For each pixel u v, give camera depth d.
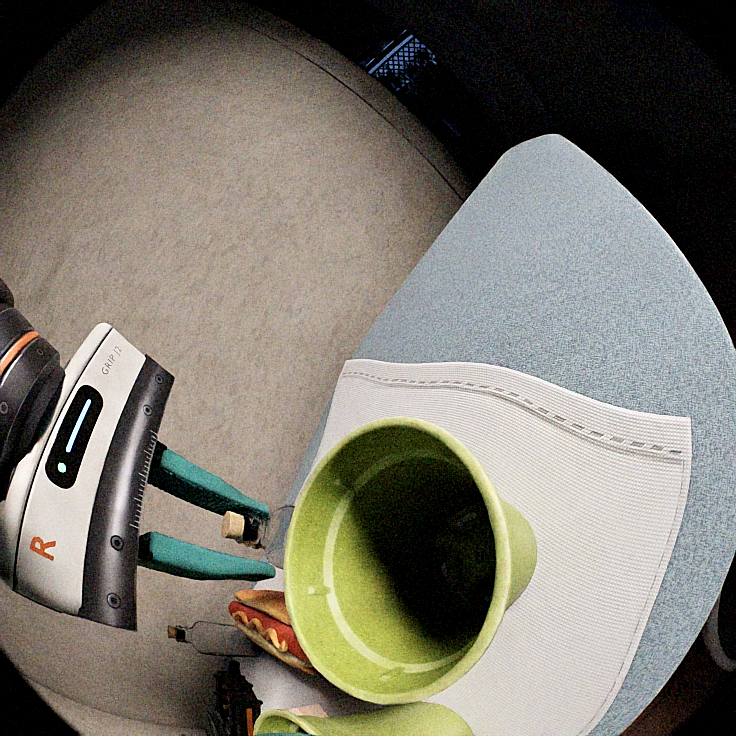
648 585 0.057
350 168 0.327
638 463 0.086
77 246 0.154
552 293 0.160
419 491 0.126
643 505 0.076
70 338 0.165
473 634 0.069
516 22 0.473
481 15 0.509
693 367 0.077
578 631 0.068
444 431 0.076
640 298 0.110
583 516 0.096
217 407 0.267
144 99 0.145
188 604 0.238
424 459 0.103
